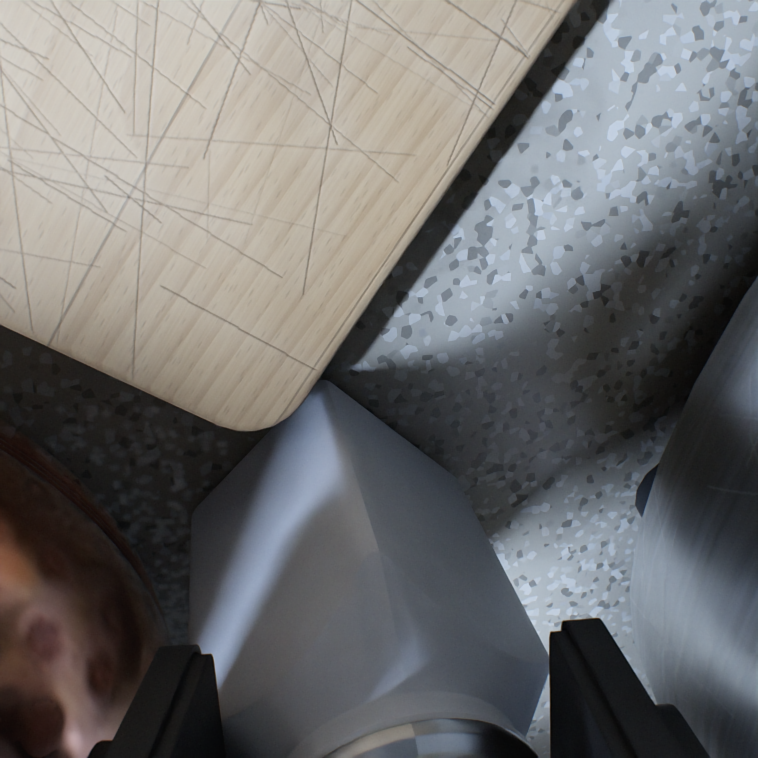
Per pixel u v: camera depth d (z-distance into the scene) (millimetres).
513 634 118
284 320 128
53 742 102
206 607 129
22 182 110
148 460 154
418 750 87
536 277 155
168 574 168
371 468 129
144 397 148
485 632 110
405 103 117
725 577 137
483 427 169
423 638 100
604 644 94
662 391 176
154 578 167
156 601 156
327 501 120
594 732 82
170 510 161
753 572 130
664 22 138
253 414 135
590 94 141
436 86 117
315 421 141
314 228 122
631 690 84
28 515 119
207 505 155
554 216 150
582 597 200
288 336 130
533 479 179
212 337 127
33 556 114
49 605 111
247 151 115
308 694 98
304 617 106
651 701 82
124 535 156
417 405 163
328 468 127
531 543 188
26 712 100
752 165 155
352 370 156
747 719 131
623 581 201
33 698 101
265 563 123
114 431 150
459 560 126
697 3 138
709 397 149
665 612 157
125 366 125
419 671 98
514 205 148
